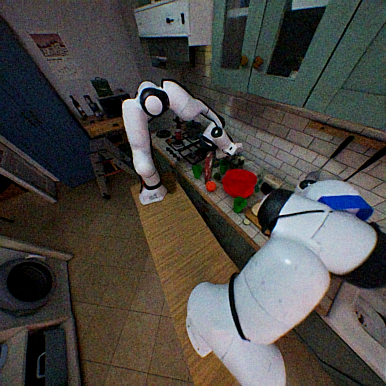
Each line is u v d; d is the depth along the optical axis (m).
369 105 0.362
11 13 1.283
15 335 0.810
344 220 0.211
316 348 0.846
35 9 1.342
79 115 2.017
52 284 1.148
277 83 0.502
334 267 0.209
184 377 0.976
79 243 1.625
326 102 0.424
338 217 0.216
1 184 1.686
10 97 1.319
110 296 1.288
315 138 0.735
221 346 0.272
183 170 1.132
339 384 0.825
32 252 1.190
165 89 0.539
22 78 1.301
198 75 1.176
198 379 0.468
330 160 0.730
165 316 1.190
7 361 0.745
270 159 1.021
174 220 0.872
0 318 0.796
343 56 0.356
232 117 1.111
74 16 1.498
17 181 1.623
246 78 0.581
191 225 0.847
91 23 1.595
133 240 1.638
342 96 0.392
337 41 0.352
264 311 0.203
